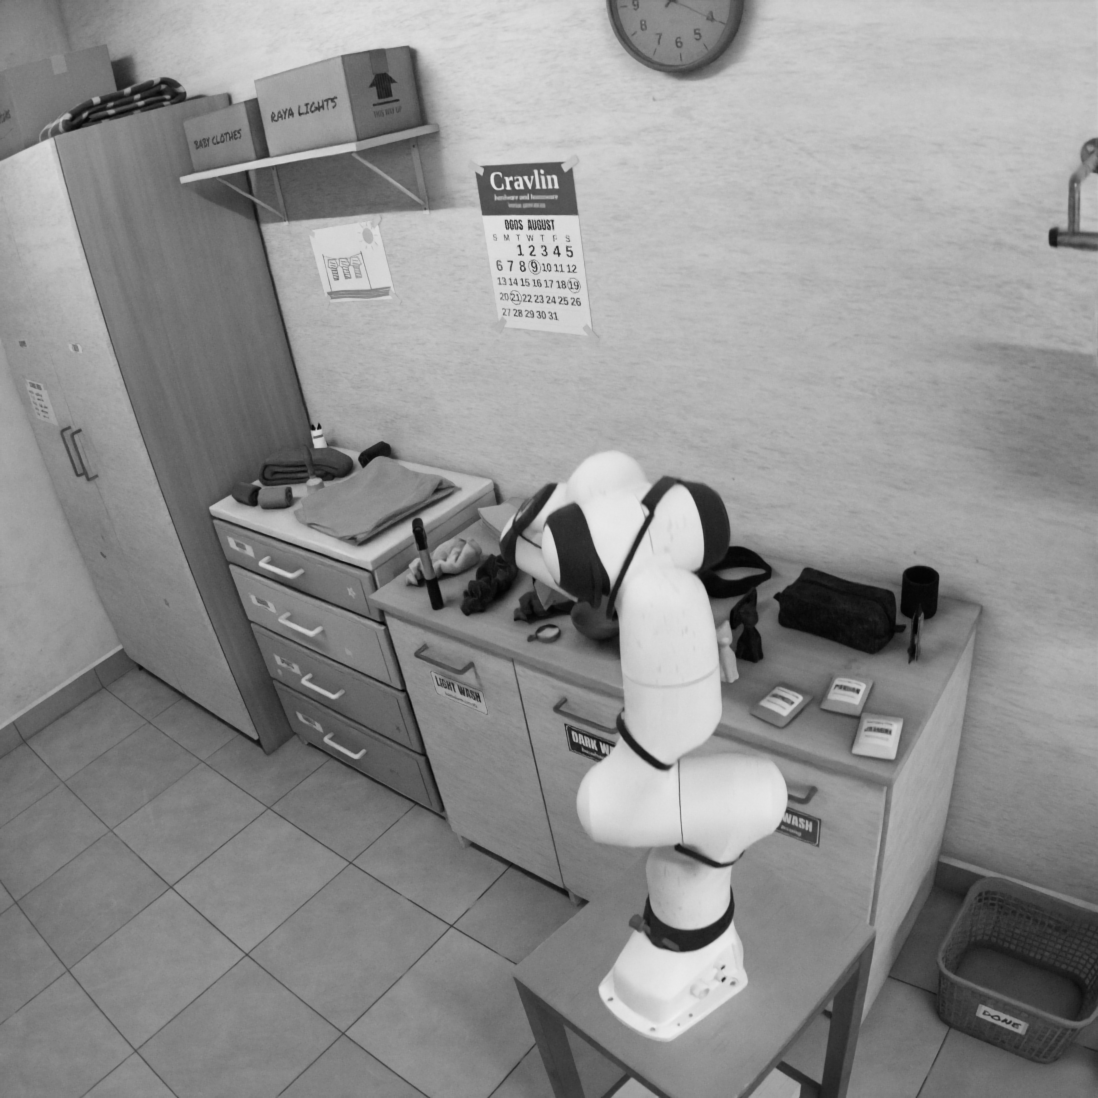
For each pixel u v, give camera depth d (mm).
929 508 1636
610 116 1638
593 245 1817
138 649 3224
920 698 1451
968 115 1246
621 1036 1140
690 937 1126
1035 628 1604
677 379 1857
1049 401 1392
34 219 2128
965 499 1580
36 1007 2028
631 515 991
